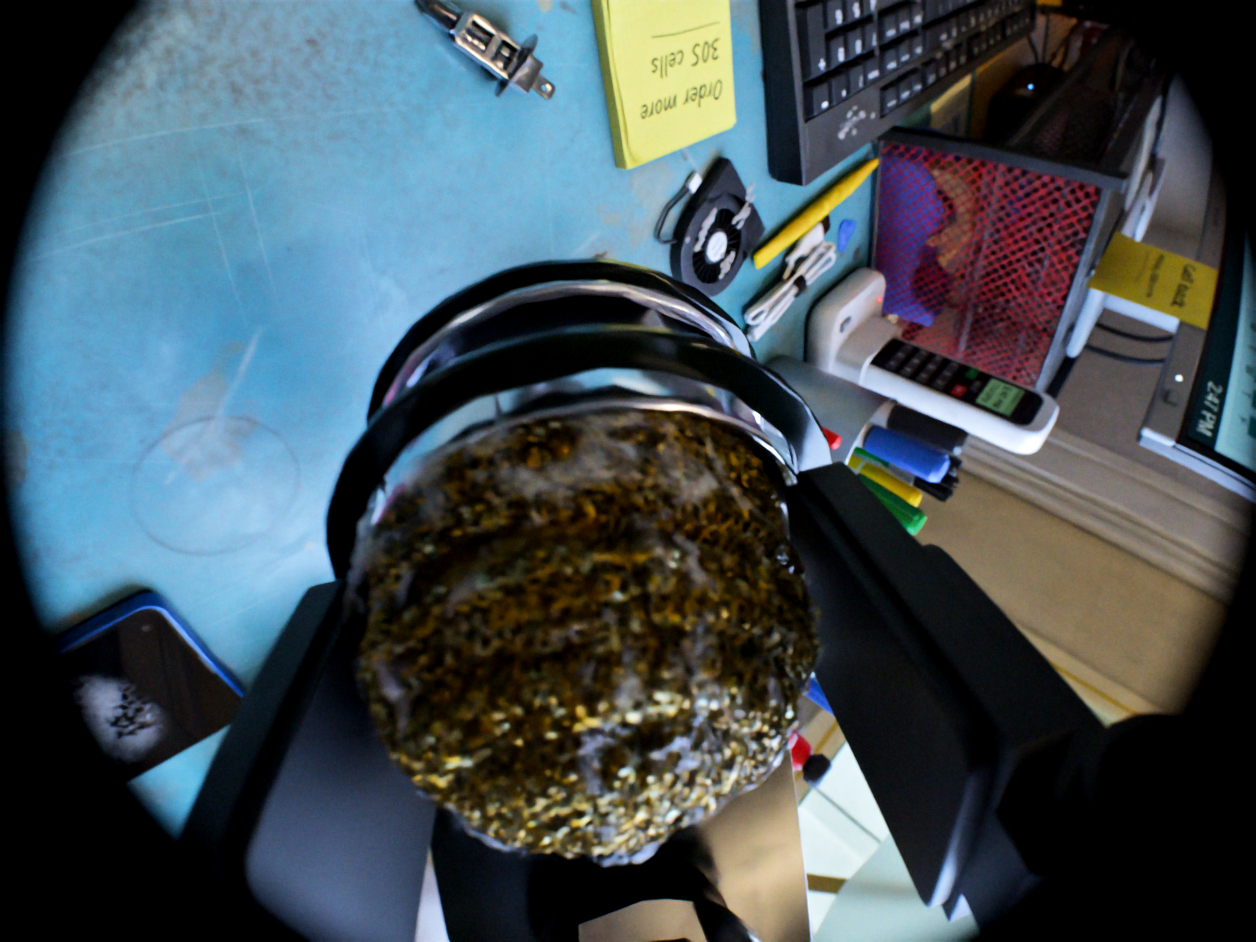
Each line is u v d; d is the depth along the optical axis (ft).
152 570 0.558
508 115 0.647
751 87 0.910
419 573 0.167
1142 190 1.299
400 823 0.187
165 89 0.412
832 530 0.186
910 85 1.115
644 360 0.193
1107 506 1.756
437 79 0.574
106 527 0.508
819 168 1.000
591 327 0.187
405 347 0.258
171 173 0.443
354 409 0.664
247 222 0.505
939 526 1.994
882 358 1.389
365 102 0.535
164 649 0.564
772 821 0.325
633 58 0.702
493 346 0.184
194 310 0.502
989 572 1.828
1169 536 1.613
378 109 0.546
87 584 0.508
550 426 0.175
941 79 1.221
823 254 1.217
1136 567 1.686
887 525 0.176
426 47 0.551
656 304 0.249
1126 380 2.101
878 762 0.174
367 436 0.190
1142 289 1.017
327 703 0.169
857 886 1.302
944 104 1.451
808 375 1.259
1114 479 1.791
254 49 0.448
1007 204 1.137
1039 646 1.583
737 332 0.289
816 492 0.204
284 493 0.641
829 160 1.014
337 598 0.203
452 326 0.236
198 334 0.512
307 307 0.579
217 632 0.640
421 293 0.665
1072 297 1.118
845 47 0.922
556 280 0.251
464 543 0.165
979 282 1.272
